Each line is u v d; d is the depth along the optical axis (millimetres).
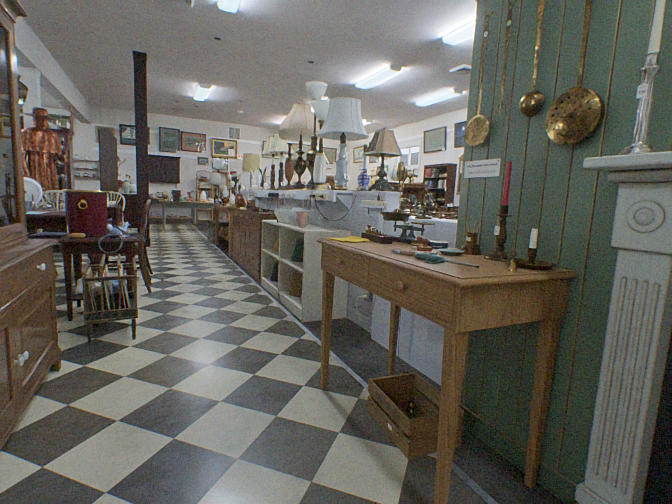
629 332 1021
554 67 1280
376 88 7629
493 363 1532
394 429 1542
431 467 1415
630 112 1078
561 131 1207
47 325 1848
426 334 2156
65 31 5544
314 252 2952
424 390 1769
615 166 936
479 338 1597
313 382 2026
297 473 1352
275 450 1469
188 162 11721
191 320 2919
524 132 1388
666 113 1002
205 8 4658
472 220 1622
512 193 1438
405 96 8106
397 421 1520
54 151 5605
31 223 3118
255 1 4434
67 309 2764
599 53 1150
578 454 1226
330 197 3007
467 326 1057
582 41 1169
